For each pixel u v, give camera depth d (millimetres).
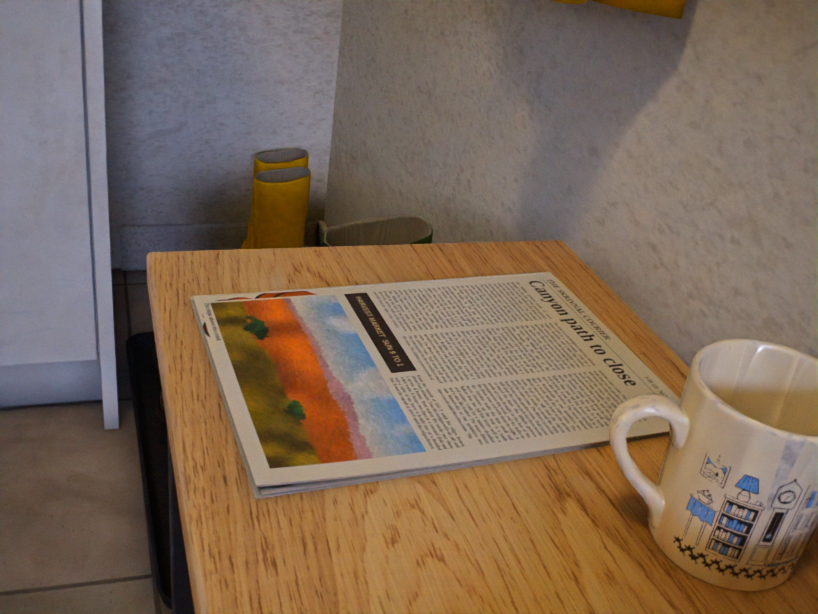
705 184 607
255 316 582
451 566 416
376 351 562
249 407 495
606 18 712
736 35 568
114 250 1549
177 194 1532
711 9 589
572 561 427
